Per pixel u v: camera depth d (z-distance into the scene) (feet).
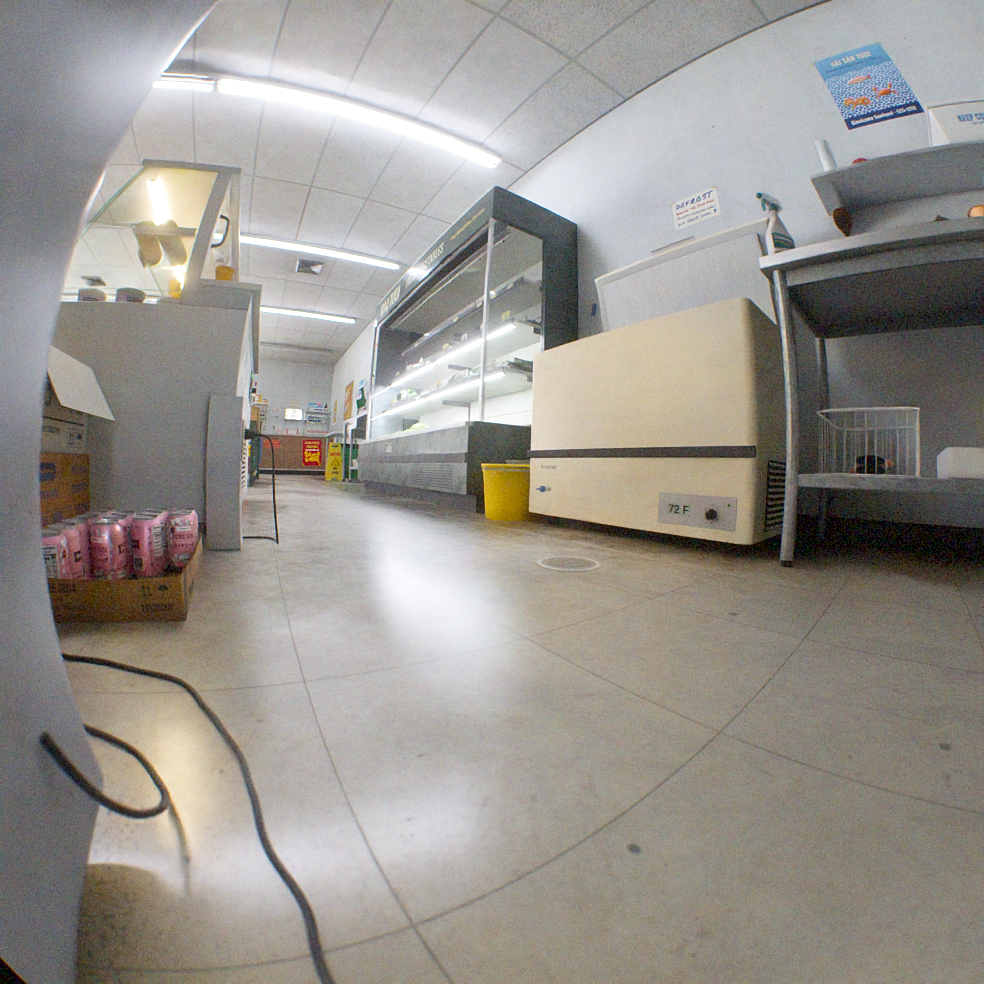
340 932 0.342
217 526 2.893
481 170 9.839
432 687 1.287
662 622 1.961
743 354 3.327
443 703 1.188
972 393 2.655
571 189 8.406
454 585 2.602
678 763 0.859
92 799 0.275
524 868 0.548
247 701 0.995
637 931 0.375
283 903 0.367
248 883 0.382
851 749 0.732
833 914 0.278
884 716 0.822
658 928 0.374
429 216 12.294
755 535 3.365
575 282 8.246
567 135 8.192
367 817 0.648
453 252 8.405
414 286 10.167
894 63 2.062
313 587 2.284
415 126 7.569
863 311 3.295
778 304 3.043
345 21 4.139
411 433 9.047
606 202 7.505
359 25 4.326
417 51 5.302
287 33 4.040
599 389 4.882
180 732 0.741
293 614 1.804
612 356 4.700
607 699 1.234
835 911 0.283
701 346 3.702
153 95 4.135
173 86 4.044
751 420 3.308
